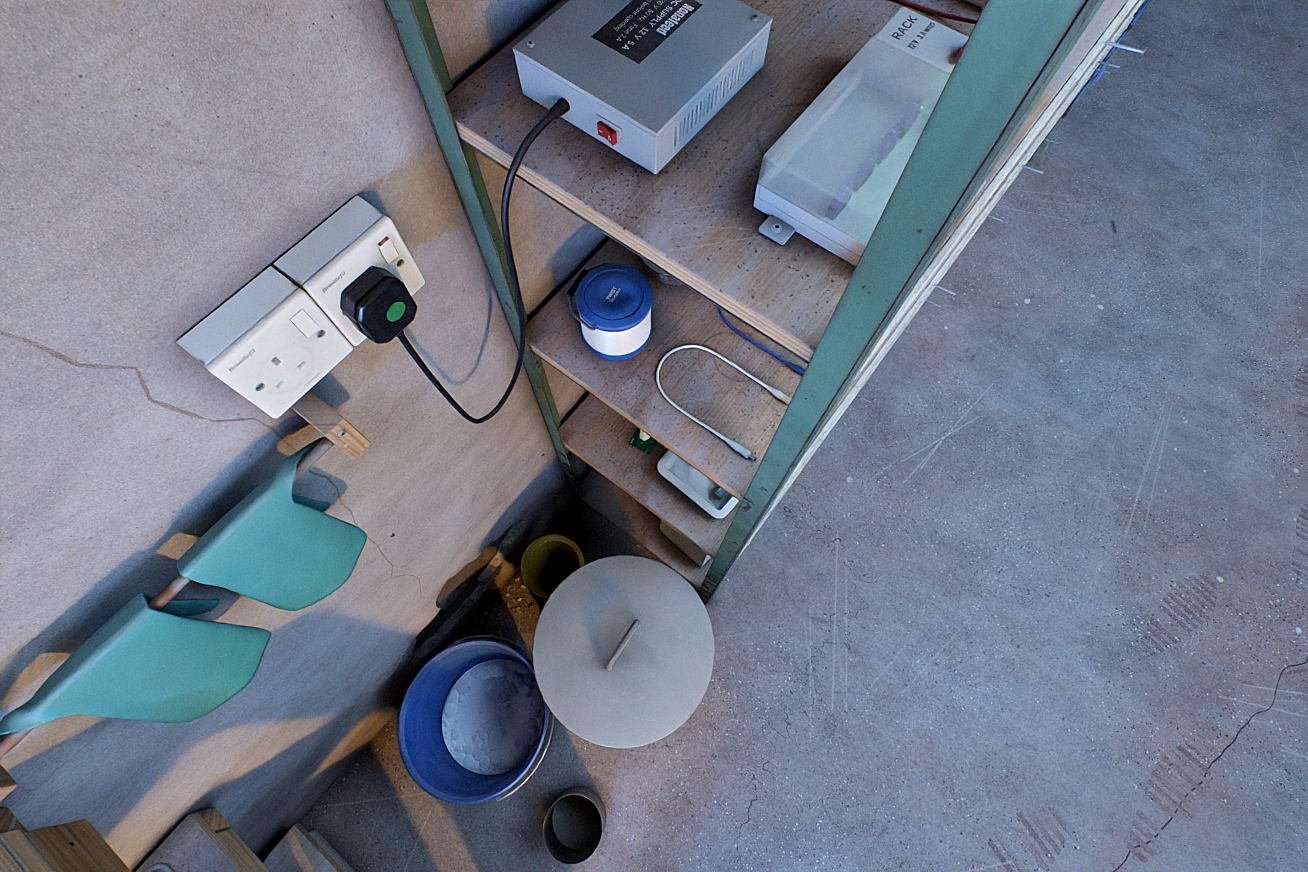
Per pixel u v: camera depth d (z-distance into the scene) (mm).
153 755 760
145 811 819
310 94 444
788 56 541
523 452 1127
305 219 498
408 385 731
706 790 1352
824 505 1584
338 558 665
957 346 1755
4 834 566
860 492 1597
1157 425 1667
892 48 476
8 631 504
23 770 606
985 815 1338
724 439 783
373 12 447
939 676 1437
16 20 313
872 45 484
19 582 486
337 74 452
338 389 639
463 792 1157
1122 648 1462
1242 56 2160
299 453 581
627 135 477
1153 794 1355
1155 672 1443
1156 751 1385
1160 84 2116
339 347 546
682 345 837
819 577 1518
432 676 1241
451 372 788
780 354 833
